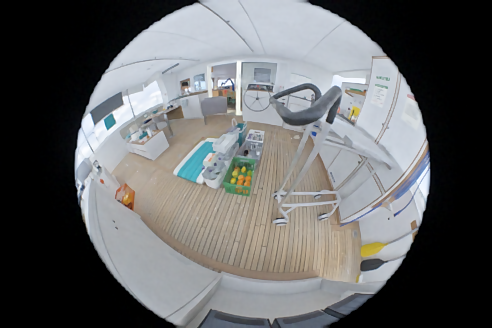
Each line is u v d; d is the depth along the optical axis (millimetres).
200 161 1262
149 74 837
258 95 2036
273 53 1301
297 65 1527
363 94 523
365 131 532
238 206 959
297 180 456
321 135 272
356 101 849
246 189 935
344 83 994
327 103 119
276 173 1303
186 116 2807
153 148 1263
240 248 668
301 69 1586
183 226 726
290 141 1952
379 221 376
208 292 169
